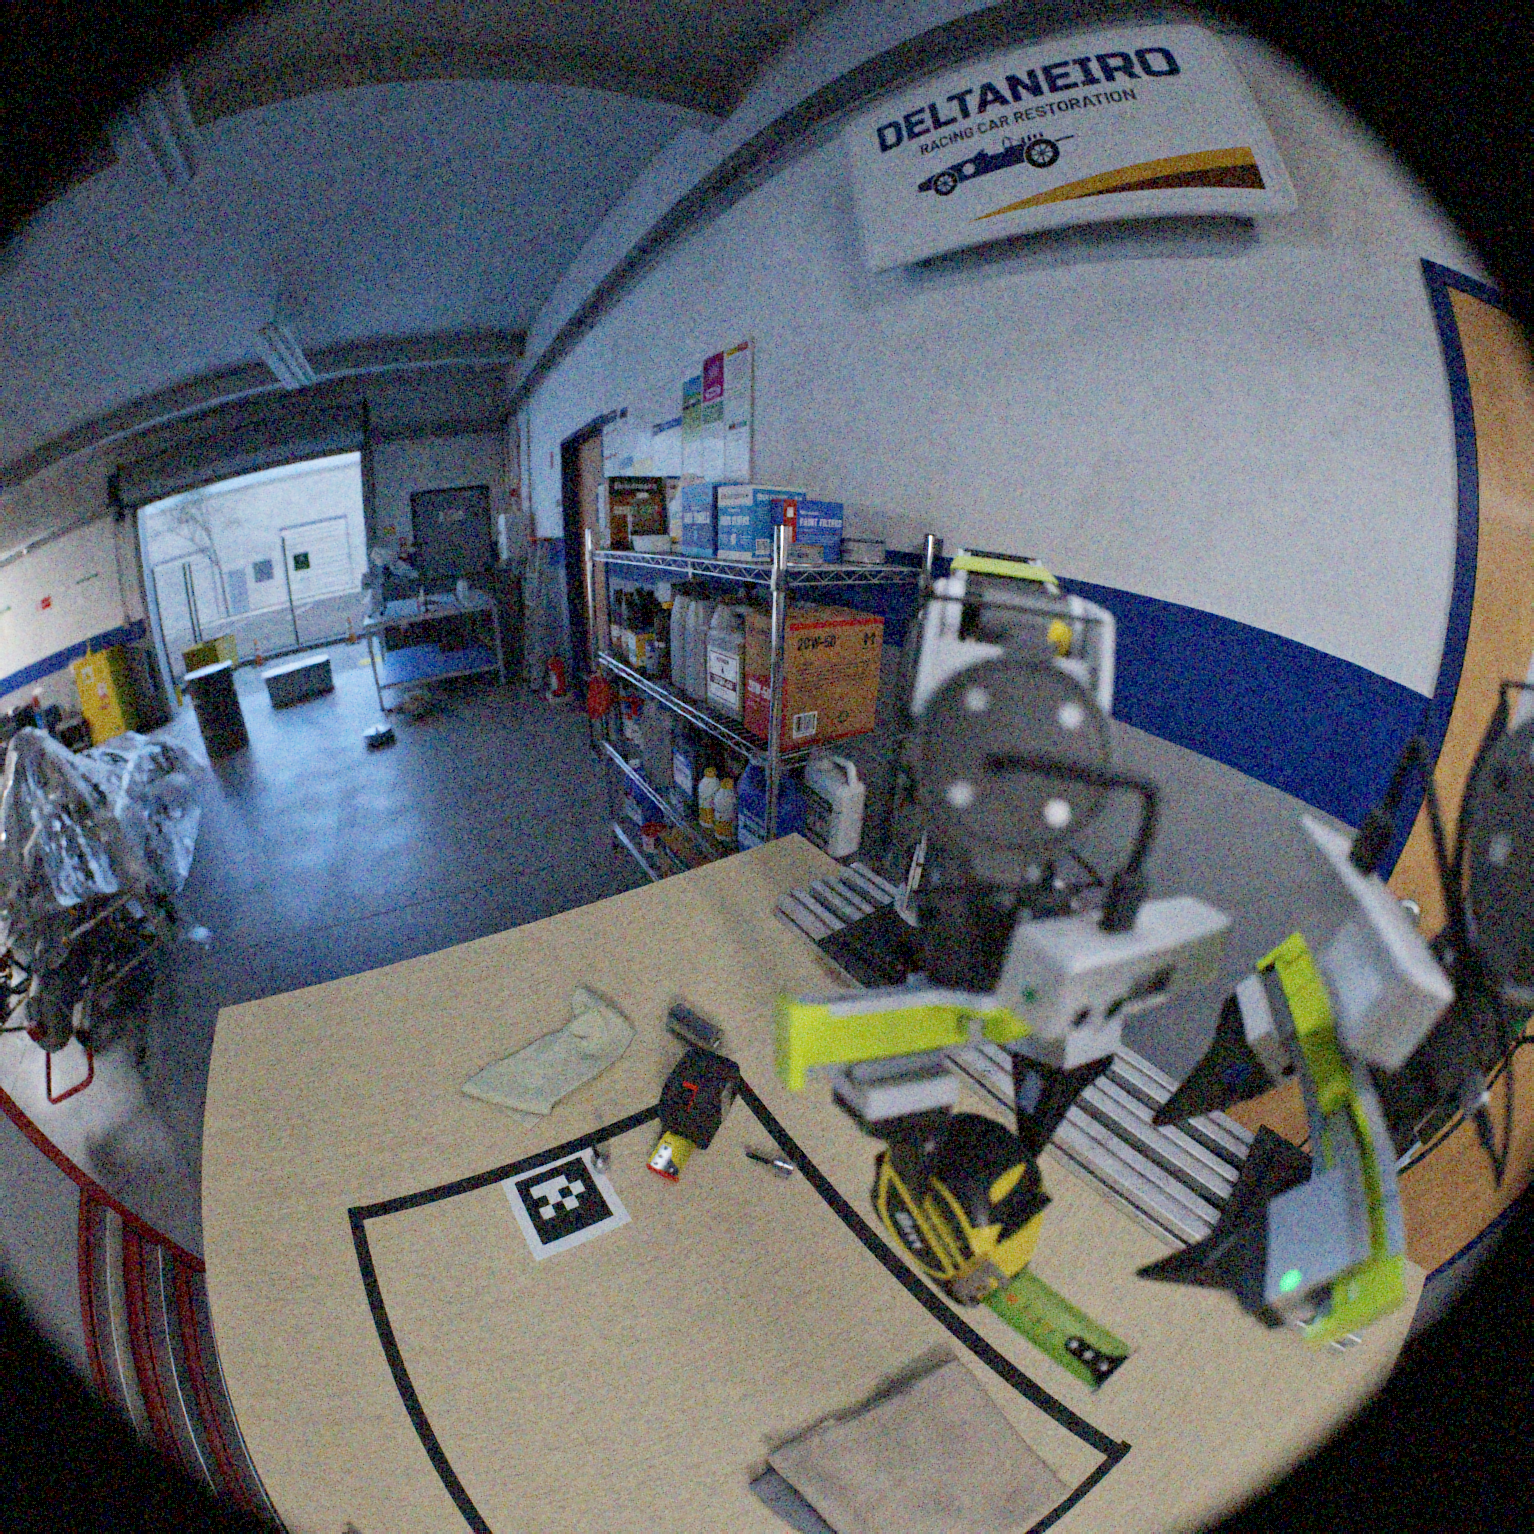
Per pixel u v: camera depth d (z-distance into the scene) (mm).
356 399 4287
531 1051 522
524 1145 426
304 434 3885
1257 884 660
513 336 3981
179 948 1465
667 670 1625
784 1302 298
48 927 773
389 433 4618
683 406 1923
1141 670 813
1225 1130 329
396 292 2510
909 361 1036
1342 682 481
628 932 727
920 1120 169
